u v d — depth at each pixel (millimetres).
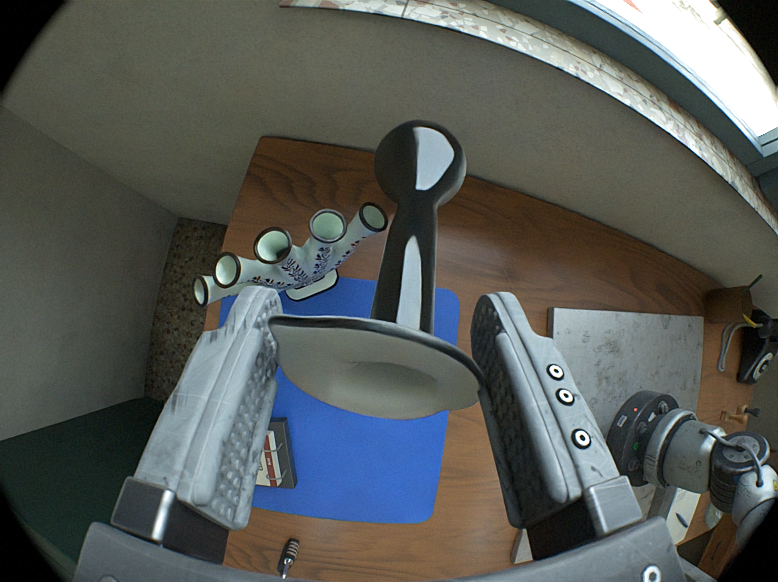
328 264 316
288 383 381
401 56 241
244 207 397
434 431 391
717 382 452
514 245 425
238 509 57
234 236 392
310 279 345
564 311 405
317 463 373
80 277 634
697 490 236
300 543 358
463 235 420
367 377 115
